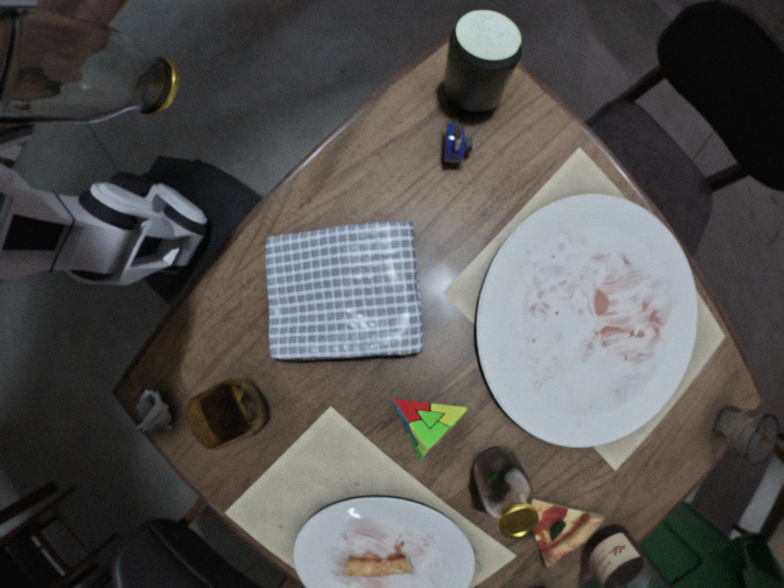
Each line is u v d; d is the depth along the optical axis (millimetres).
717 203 1112
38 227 454
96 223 542
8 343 1372
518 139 444
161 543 588
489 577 480
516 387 450
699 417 445
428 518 460
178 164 1069
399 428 474
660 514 457
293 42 1189
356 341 398
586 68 1123
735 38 360
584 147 438
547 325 447
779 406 1125
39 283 1328
